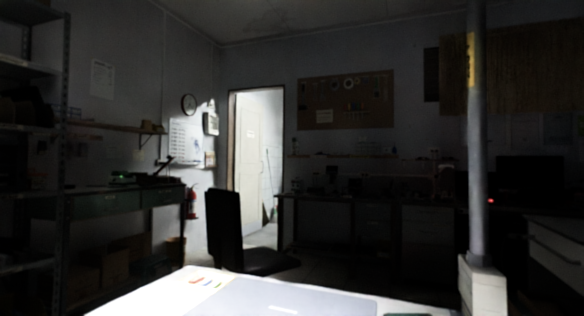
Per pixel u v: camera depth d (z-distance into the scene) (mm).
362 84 3395
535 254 1021
